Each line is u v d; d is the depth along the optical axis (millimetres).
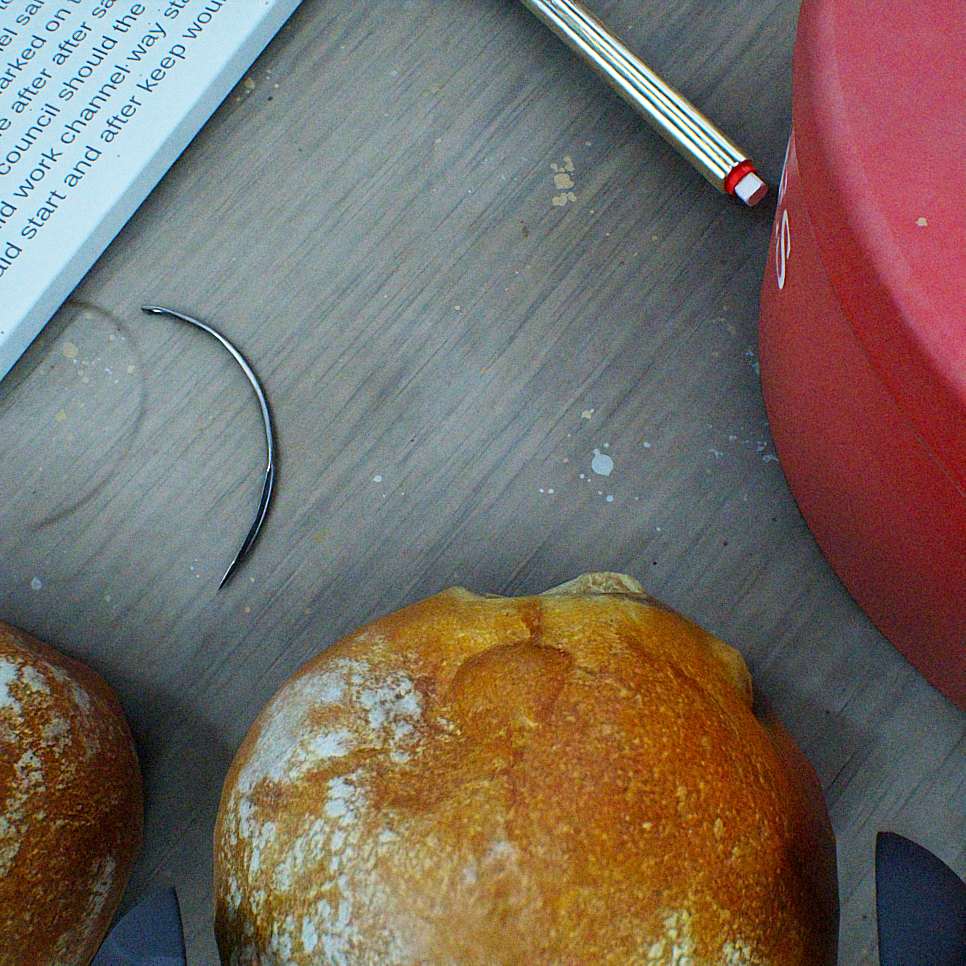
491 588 192
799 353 156
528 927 112
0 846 149
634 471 196
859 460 142
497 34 244
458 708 136
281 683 193
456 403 208
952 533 125
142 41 253
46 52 258
